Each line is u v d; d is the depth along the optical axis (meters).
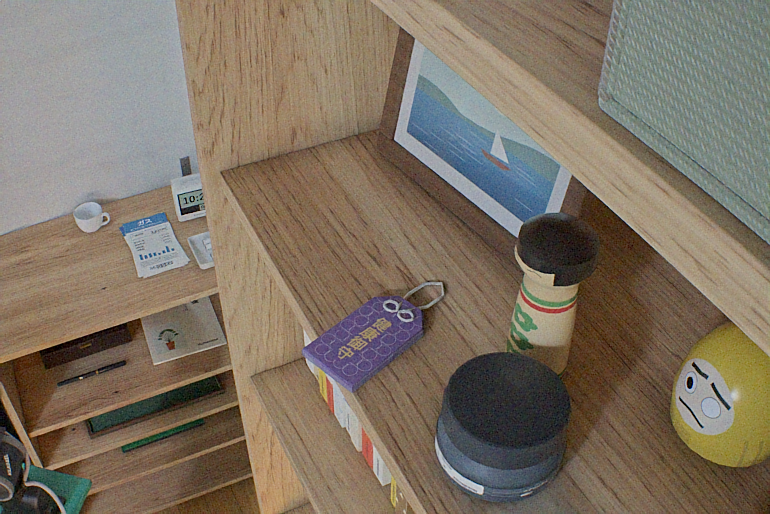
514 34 0.208
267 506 0.936
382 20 0.611
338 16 0.591
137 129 1.810
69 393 1.768
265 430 0.847
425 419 0.452
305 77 0.611
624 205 0.174
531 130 0.198
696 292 0.530
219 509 2.076
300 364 0.796
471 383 0.411
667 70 0.156
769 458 0.428
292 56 0.594
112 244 1.765
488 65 0.207
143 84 1.750
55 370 1.817
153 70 1.741
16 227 1.805
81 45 1.625
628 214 0.173
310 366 0.787
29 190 1.766
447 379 0.474
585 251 0.401
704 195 0.157
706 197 0.157
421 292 0.528
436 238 0.568
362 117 0.659
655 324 0.508
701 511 0.405
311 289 0.529
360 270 0.543
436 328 0.504
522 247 0.408
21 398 1.751
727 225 0.150
